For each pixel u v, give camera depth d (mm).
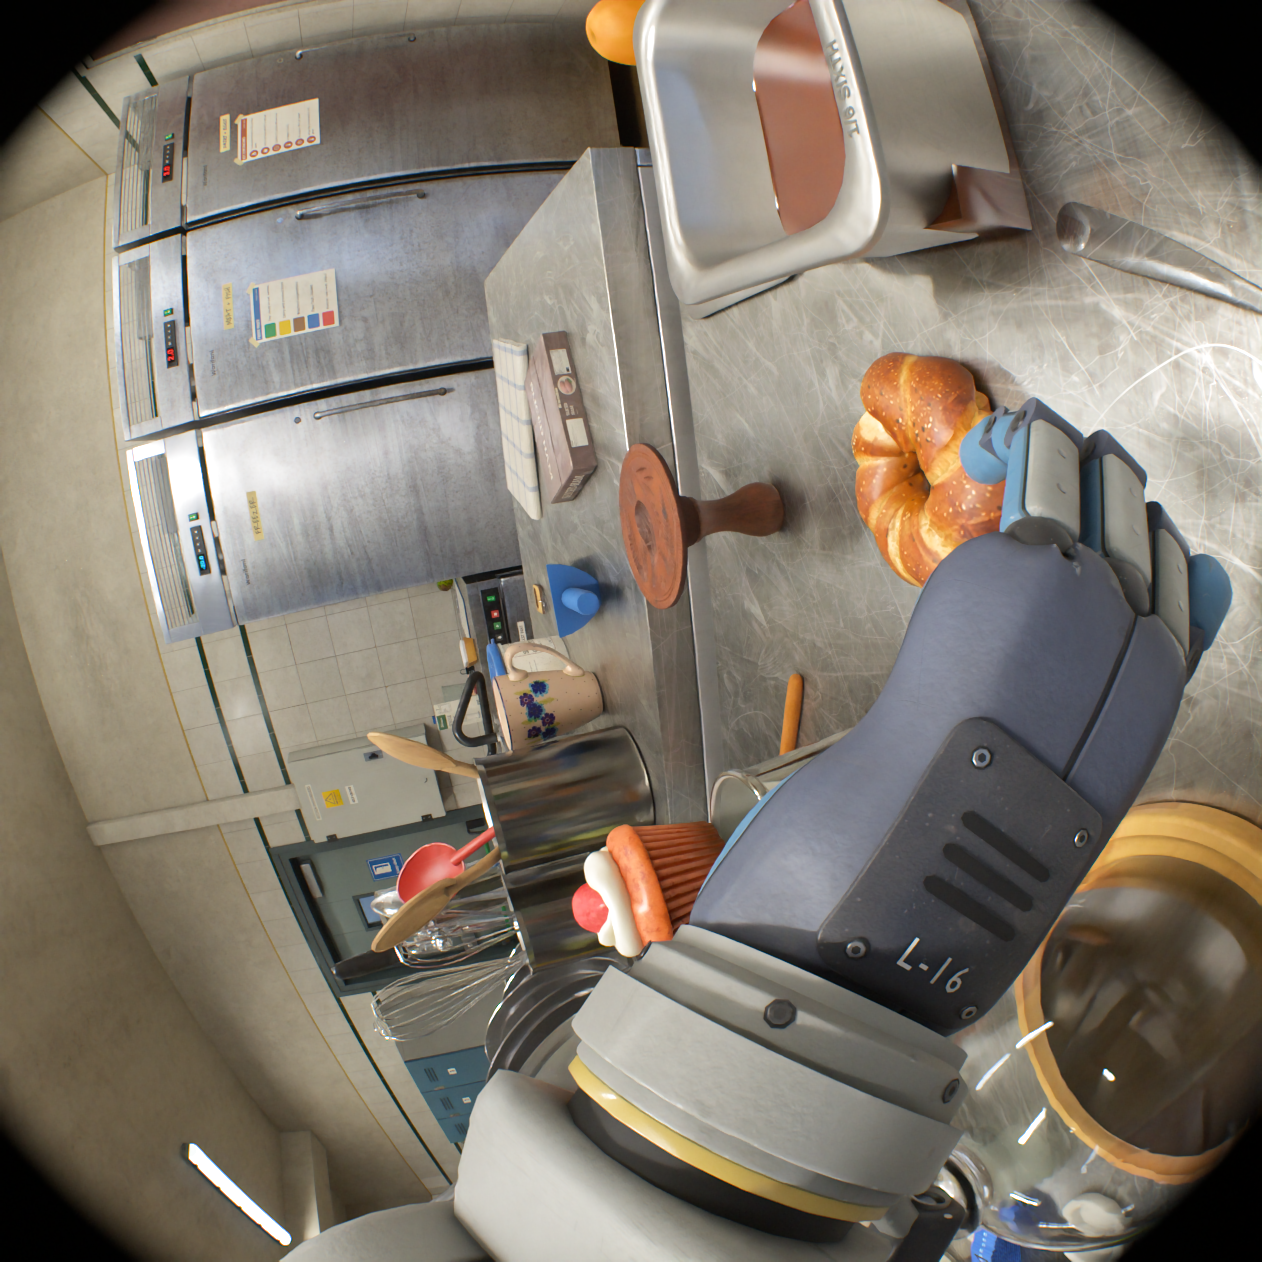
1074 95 158
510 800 684
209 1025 3501
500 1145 87
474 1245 85
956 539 268
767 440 461
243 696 3129
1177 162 133
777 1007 79
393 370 2186
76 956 2377
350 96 1812
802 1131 68
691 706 657
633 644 675
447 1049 3416
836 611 430
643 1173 74
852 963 88
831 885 93
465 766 708
